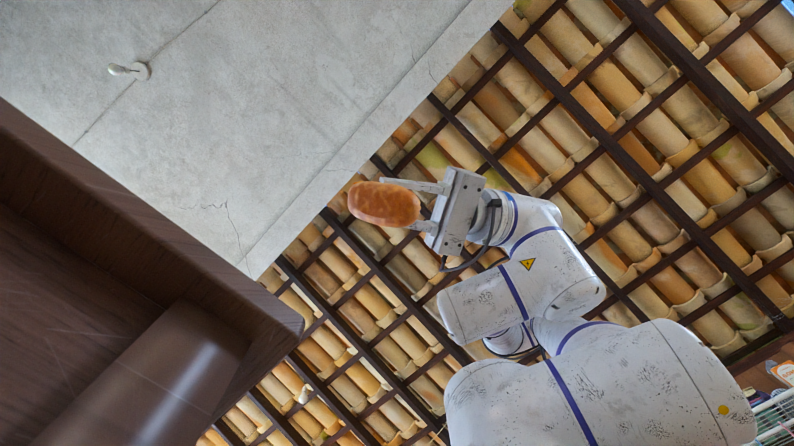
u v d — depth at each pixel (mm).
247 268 2293
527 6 2000
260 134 2073
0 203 186
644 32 1860
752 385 1821
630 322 2177
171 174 2168
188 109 2018
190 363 183
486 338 717
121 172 2163
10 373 142
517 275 538
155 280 205
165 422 156
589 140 2046
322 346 2711
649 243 2141
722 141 1880
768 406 1488
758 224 1932
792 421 1406
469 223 562
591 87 2050
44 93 1985
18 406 137
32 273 173
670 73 1883
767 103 1807
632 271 2120
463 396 504
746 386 1836
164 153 2117
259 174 2168
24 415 137
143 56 1910
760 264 1964
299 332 226
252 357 228
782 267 1952
